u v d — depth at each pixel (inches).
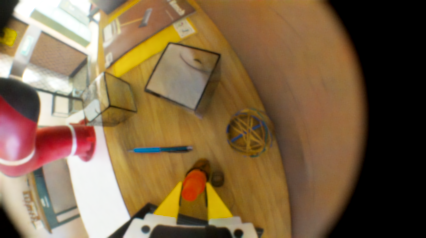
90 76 69.26
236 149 6.02
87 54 65.18
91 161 18.28
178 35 9.16
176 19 9.16
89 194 18.19
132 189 9.41
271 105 5.98
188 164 8.11
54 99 54.03
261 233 5.19
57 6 46.27
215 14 7.37
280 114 5.27
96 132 18.26
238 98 7.44
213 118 7.87
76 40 67.72
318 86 2.26
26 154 6.86
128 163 9.74
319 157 2.77
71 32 59.54
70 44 52.14
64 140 13.82
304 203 3.74
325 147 2.42
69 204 47.28
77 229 42.69
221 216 3.03
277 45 3.42
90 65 66.55
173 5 9.50
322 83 2.06
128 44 10.66
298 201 4.38
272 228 5.41
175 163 8.41
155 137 9.12
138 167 9.38
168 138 8.77
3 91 3.78
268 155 6.43
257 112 5.20
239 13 4.58
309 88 2.69
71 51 58.20
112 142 10.56
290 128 4.62
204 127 8.01
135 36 10.50
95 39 75.08
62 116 61.67
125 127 10.17
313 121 2.90
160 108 9.21
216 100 7.92
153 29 9.84
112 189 16.19
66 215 42.14
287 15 2.14
